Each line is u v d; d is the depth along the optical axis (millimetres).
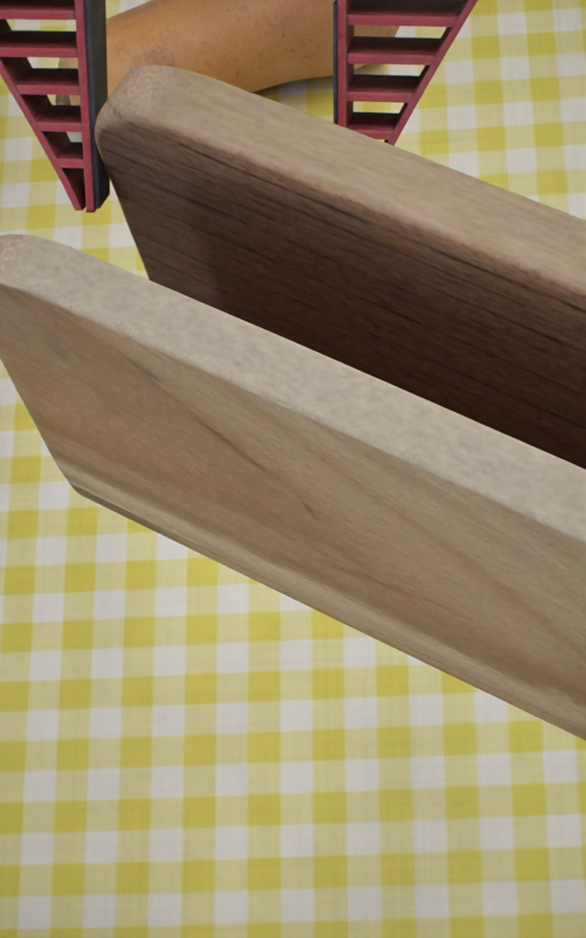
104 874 674
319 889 664
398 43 421
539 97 791
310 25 763
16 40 427
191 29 765
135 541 727
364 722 688
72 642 713
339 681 695
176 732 694
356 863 666
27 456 747
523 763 675
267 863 670
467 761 677
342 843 670
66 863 677
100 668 707
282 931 659
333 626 704
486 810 669
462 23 406
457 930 653
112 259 781
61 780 691
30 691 706
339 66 413
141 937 664
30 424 753
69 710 702
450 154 784
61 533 732
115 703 701
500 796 671
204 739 691
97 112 428
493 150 783
